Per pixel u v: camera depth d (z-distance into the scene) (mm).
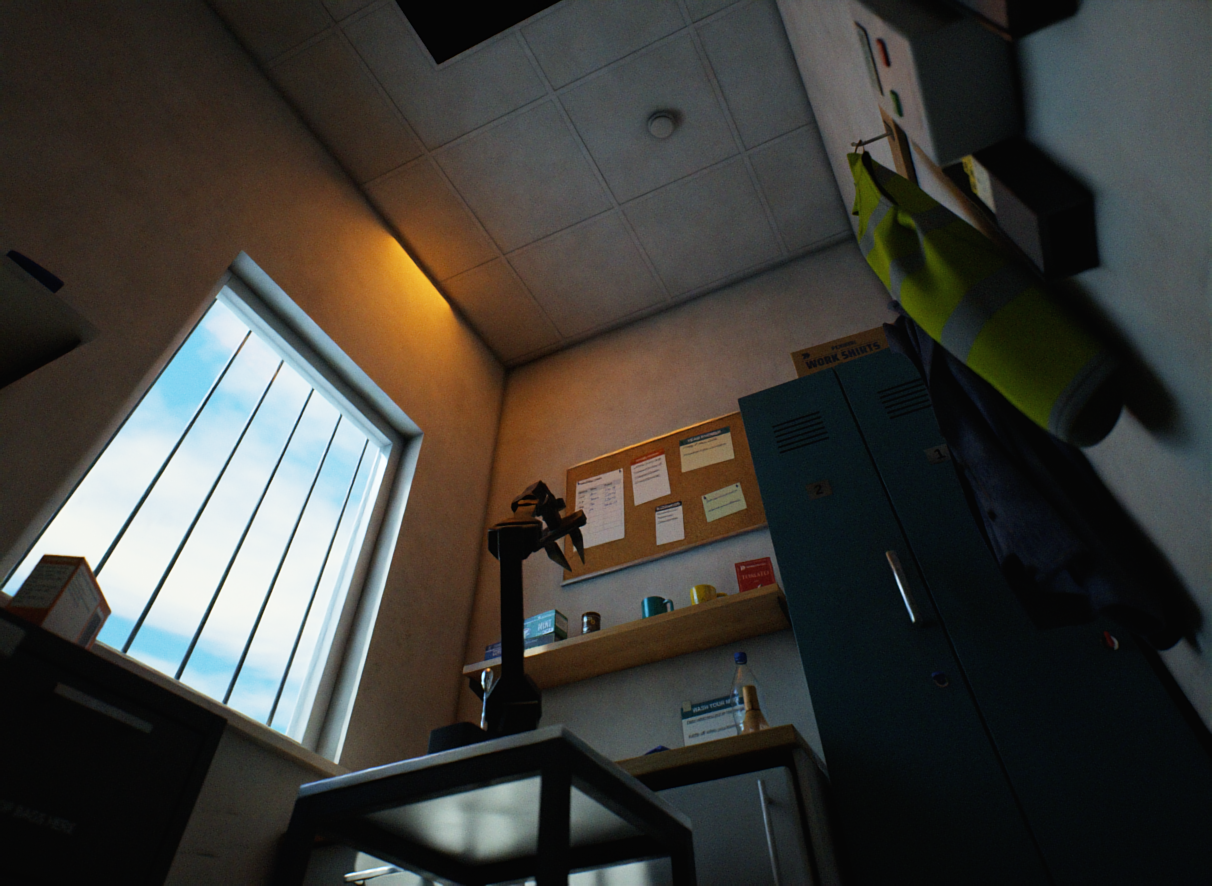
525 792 1033
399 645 2077
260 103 2480
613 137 2764
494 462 3019
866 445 1748
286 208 2385
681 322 3167
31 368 1296
